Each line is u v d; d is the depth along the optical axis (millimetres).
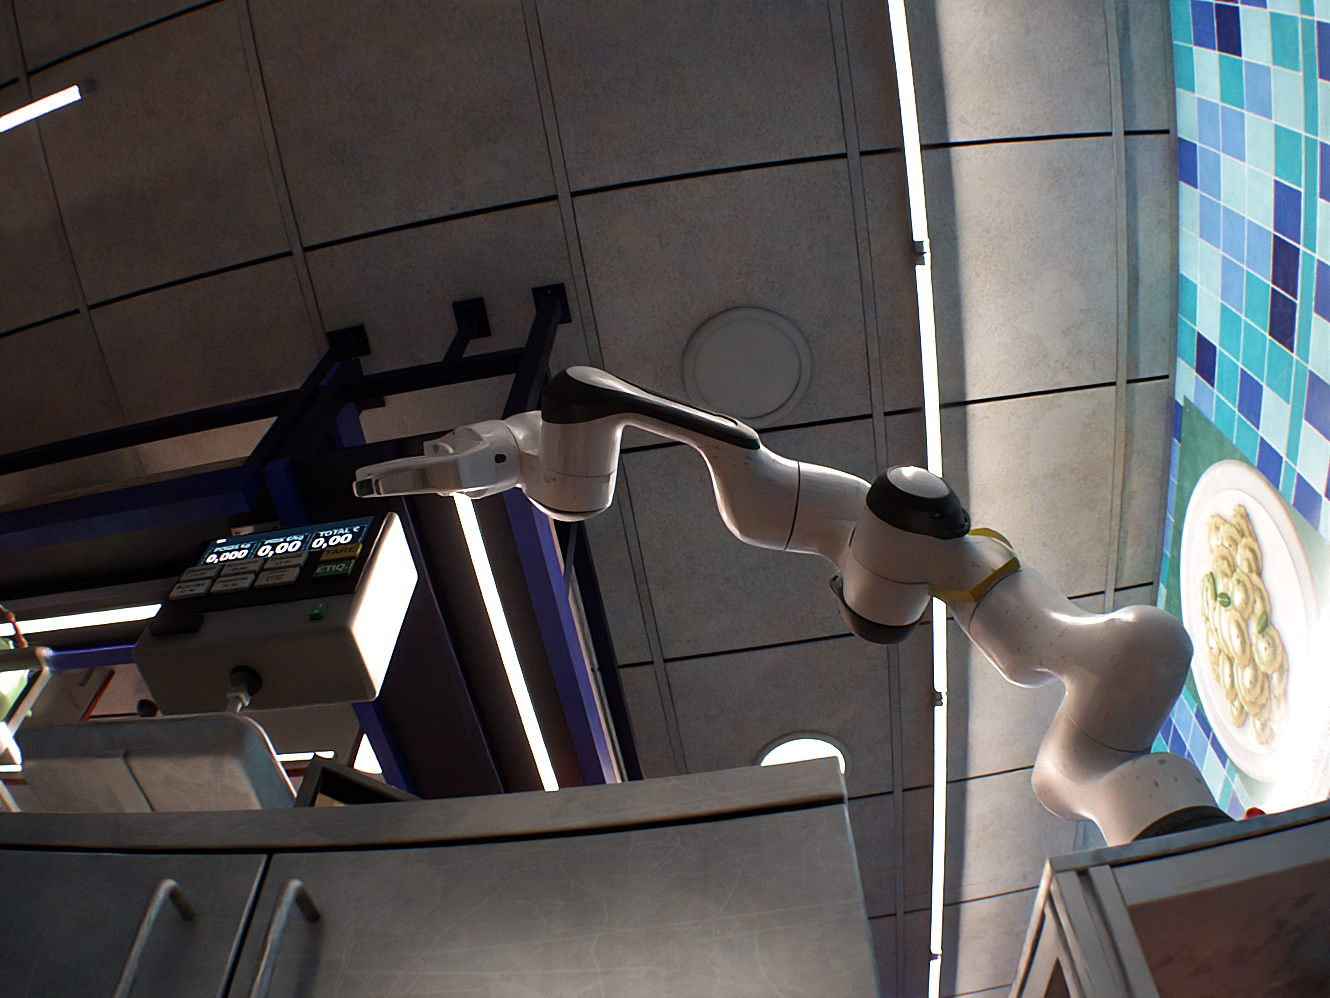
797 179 2082
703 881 601
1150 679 922
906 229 2138
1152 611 952
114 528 1598
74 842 675
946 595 1160
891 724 2796
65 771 995
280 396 1936
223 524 1700
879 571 1171
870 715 2776
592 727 1836
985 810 2985
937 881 3081
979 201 2109
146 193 2021
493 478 1142
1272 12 1485
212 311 2167
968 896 3190
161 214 2048
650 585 2550
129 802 1008
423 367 1926
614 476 1249
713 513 2458
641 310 2214
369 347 2223
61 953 575
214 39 1869
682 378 2292
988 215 2124
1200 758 2390
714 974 538
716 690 2714
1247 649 2076
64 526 1593
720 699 2730
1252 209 1766
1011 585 1109
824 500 1228
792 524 1239
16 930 593
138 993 546
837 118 2021
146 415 2283
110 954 576
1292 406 1754
